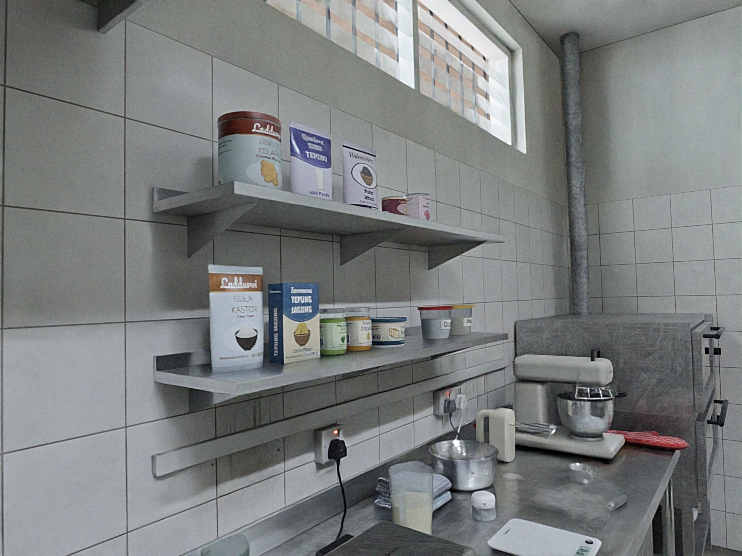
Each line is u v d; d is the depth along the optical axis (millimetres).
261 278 1043
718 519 2723
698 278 2806
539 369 1912
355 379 1486
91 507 885
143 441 967
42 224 844
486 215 2274
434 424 1833
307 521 1272
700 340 2001
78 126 897
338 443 1325
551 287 2960
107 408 916
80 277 889
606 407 1778
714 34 2774
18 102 823
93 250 909
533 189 2788
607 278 3102
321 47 1430
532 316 2686
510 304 2451
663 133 2925
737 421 2681
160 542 984
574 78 2955
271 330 1071
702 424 1990
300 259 1327
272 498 1215
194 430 1056
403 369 1688
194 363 1050
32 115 839
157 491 985
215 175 1126
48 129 857
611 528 1236
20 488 801
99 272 916
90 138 913
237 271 992
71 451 864
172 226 1037
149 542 966
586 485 1519
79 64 902
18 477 799
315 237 1376
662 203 2923
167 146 1035
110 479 914
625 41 3059
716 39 2768
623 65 3064
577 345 2276
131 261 965
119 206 951
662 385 2063
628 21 2851
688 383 2006
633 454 1793
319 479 1347
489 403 2213
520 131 2743
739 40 2702
